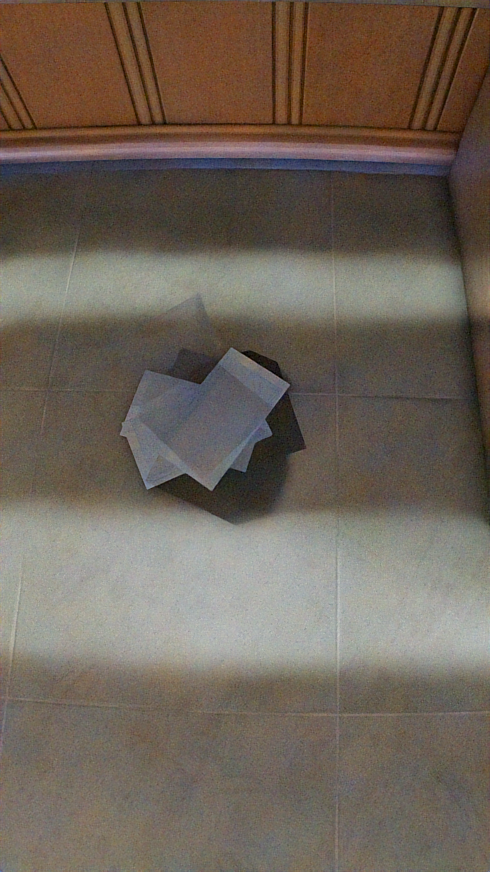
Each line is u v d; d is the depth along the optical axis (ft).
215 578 2.074
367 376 2.336
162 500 2.172
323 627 2.012
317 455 2.227
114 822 1.795
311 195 2.656
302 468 2.210
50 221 2.626
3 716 1.908
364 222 2.600
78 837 1.779
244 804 1.814
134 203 2.652
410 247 2.552
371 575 2.072
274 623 2.019
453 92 2.338
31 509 2.162
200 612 2.034
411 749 1.867
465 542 2.107
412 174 2.703
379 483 2.187
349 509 2.155
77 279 2.510
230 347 2.385
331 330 2.408
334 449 2.234
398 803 1.808
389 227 2.590
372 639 1.996
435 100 2.389
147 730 1.897
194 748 1.877
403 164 2.725
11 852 1.764
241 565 2.089
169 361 2.366
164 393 2.296
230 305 2.452
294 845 1.769
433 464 2.210
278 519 2.145
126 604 2.043
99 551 2.108
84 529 2.136
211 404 2.237
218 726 1.901
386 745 1.873
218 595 2.054
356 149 2.669
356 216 2.612
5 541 2.120
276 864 1.750
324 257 2.533
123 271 2.519
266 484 2.190
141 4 1.996
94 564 2.092
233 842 1.774
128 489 2.187
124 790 1.829
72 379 2.344
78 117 2.532
